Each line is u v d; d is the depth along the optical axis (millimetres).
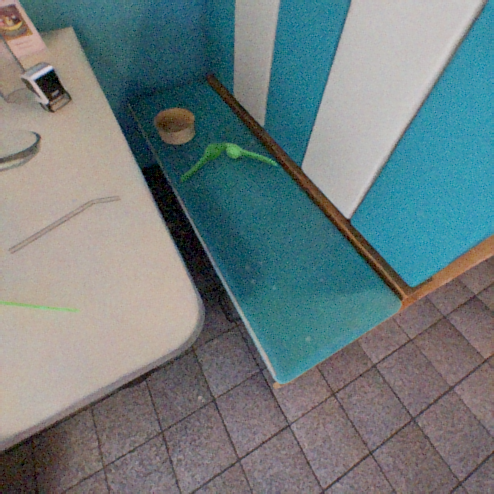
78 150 568
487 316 1138
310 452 894
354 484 852
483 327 1113
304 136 793
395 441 911
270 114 907
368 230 707
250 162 923
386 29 481
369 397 979
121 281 410
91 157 557
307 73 688
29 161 550
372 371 1025
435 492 842
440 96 446
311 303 658
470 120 422
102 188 511
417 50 450
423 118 482
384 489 846
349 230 768
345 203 746
